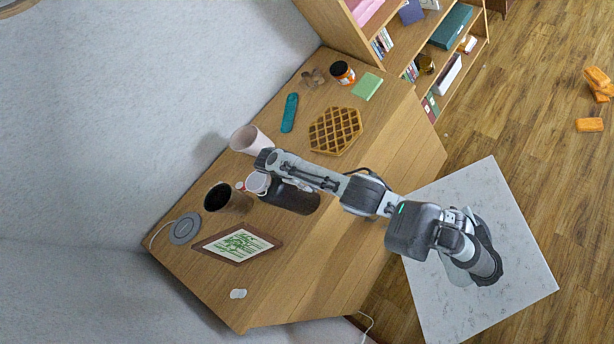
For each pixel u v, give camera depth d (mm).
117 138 869
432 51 1845
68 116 772
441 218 741
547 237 1605
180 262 957
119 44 808
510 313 956
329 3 1027
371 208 600
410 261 1056
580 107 1948
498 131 1924
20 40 671
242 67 1101
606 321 1412
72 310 670
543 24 2311
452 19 1876
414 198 1159
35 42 689
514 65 2155
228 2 993
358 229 1221
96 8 751
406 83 1203
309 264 1025
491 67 2167
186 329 810
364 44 1161
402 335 1463
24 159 734
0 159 703
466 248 455
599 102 1932
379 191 613
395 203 649
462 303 982
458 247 420
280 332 1047
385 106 1161
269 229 979
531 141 1870
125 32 810
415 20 1584
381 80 1154
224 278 922
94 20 755
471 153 1871
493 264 795
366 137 1105
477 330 944
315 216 985
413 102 1255
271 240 913
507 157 1836
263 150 725
